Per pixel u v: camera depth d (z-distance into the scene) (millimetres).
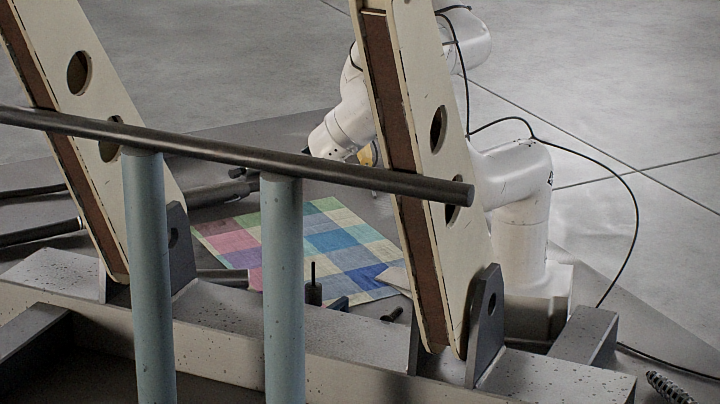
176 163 2559
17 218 2329
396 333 1805
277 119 2777
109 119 1776
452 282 1594
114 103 1711
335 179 1461
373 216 2341
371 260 2182
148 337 1639
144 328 1635
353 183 1454
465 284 1643
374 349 1766
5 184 2464
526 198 1886
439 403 1704
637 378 1856
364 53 1337
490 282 1666
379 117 1399
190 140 1528
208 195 2349
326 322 1832
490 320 1695
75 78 1690
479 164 1811
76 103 1635
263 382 1811
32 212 2352
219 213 2351
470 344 1663
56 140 1666
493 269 1678
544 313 1917
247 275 2075
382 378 1726
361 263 2172
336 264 2168
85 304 1892
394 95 1371
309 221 2318
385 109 1391
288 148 2630
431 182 1419
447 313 1608
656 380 1820
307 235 2266
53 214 2344
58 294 1908
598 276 2136
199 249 2220
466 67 1915
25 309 1944
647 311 2031
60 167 1699
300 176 1482
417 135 1400
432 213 1486
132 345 1884
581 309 1910
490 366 1718
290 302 1538
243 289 2092
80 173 1699
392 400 1733
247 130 2719
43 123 1601
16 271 1968
